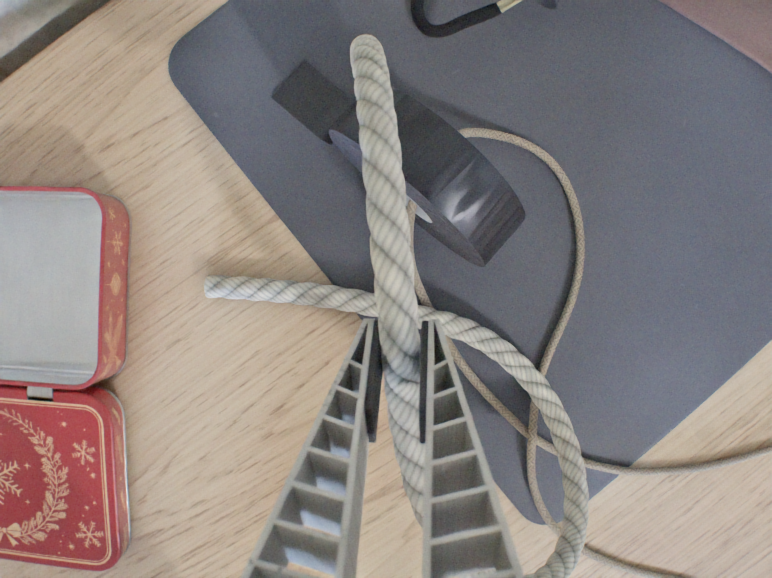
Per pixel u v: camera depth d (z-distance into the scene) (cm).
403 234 16.1
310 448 14.0
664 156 29.8
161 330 29.2
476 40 29.2
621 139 29.6
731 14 29.0
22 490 27.4
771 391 30.6
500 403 29.4
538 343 29.7
